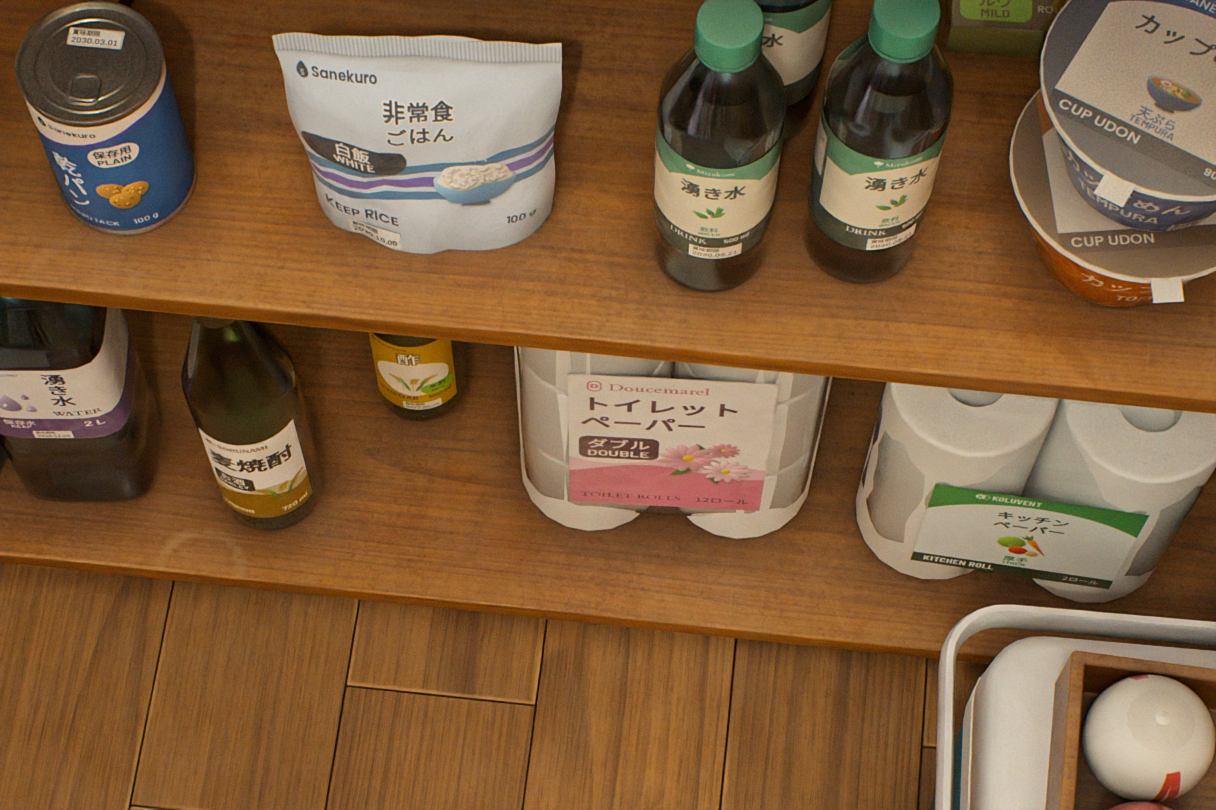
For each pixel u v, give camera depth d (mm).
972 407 1593
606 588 1792
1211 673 1411
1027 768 1448
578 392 1583
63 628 1892
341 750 1849
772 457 1669
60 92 1300
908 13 1182
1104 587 1740
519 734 1852
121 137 1309
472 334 1381
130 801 1837
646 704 1860
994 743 1458
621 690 1865
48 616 1896
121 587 1905
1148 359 1359
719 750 1844
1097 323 1369
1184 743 1365
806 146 1418
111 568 1811
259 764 1845
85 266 1393
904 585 1790
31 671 1878
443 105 1279
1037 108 1328
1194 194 1209
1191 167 1215
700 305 1377
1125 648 1479
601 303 1379
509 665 1874
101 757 1849
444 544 1808
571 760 1843
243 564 1804
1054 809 1400
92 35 1313
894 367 1360
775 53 1322
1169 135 1223
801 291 1380
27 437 1713
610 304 1378
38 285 1389
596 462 1685
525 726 1854
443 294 1382
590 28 1453
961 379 1362
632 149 1419
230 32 1456
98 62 1305
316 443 1843
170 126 1341
